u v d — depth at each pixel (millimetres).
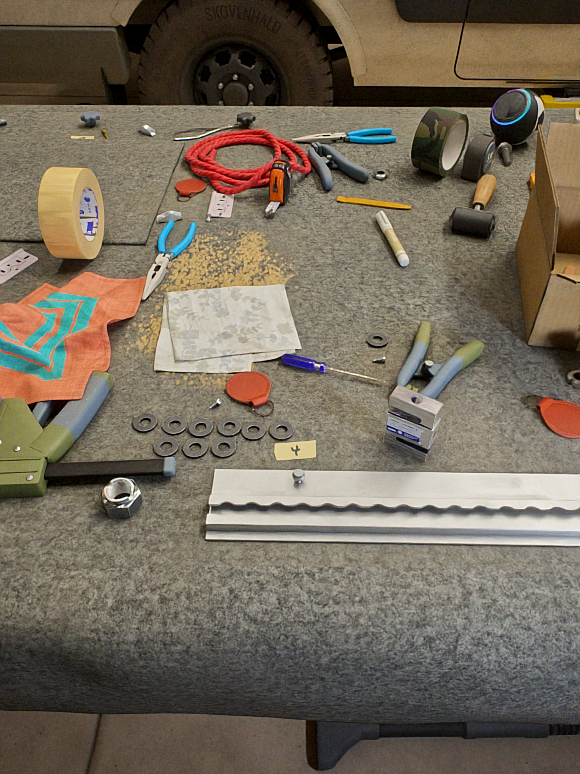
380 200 1107
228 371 798
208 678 605
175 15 2313
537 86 2483
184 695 639
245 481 677
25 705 703
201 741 1228
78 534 634
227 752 1215
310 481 676
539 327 812
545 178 788
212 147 1238
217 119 1353
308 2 2542
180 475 686
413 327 862
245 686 618
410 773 1189
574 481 676
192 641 581
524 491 667
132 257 983
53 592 591
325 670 599
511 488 670
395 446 709
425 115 1113
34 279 942
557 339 820
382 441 719
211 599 588
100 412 752
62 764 1201
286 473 684
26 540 630
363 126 1326
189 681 609
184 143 1263
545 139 1280
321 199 1110
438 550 621
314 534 630
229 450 706
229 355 818
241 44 2429
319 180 1159
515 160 1215
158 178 1154
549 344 827
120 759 1206
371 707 652
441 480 677
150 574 603
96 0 2273
